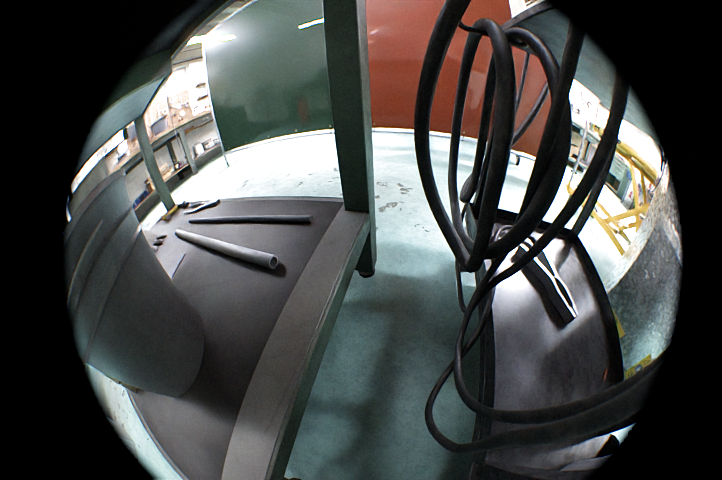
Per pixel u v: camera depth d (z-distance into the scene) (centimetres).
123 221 6.3
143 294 8.7
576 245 35.1
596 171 5.3
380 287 49.1
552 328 22.4
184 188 147.0
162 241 34.6
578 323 21.4
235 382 15.2
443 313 43.1
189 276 26.3
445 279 49.8
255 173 120.2
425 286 48.7
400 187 85.5
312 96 100.4
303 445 23.4
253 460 9.0
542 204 11.8
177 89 101.5
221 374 15.5
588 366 14.8
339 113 22.8
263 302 22.9
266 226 34.7
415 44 62.7
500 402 17.0
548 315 24.3
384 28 56.5
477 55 56.7
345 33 12.9
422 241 60.1
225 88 89.4
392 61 75.1
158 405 8.6
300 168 112.9
